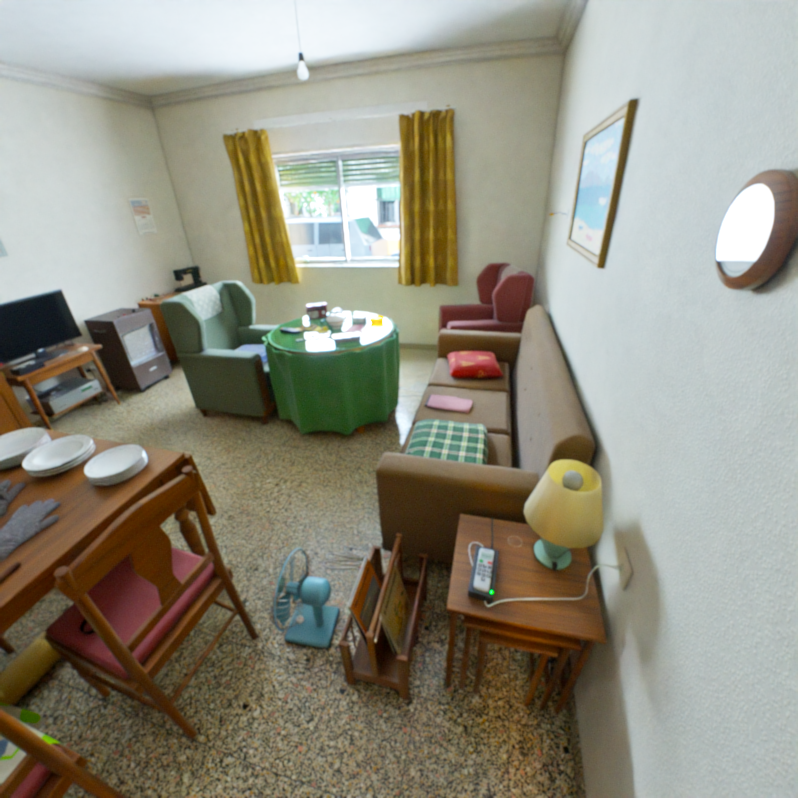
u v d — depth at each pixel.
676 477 0.745
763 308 0.535
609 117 1.361
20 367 2.605
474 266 3.751
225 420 3.077
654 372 0.893
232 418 3.102
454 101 3.116
